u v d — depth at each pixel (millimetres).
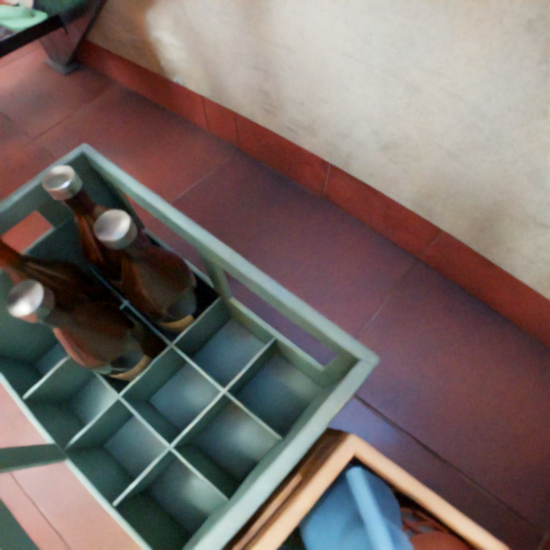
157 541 342
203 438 471
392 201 546
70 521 425
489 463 462
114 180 346
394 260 614
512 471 455
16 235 638
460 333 553
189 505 431
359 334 555
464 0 267
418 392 512
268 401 496
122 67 776
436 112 374
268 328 433
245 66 517
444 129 384
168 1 502
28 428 480
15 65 920
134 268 326
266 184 690
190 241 322
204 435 473
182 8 496
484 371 524
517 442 474
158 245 496
